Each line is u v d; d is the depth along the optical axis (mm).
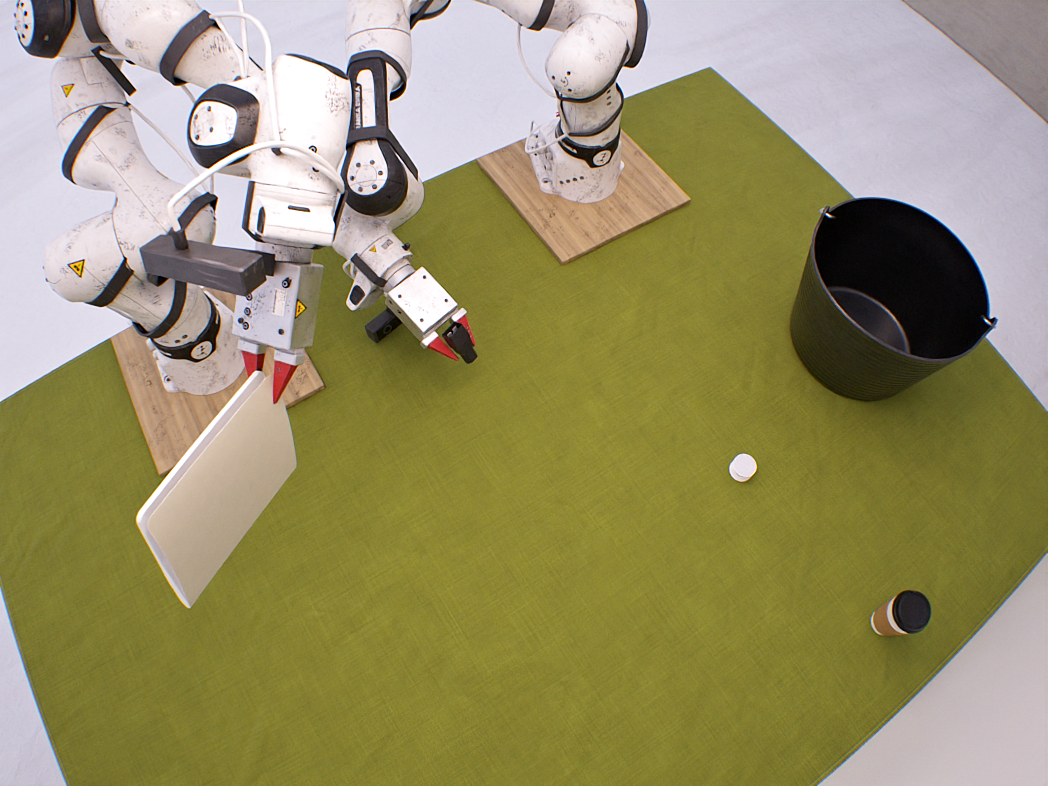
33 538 1047
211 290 1261
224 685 963
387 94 1003
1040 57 2829
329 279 1292
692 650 1007
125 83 855
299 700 960
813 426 1177
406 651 998
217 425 647
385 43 1025
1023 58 2919
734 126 1511
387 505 1099
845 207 1133
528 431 1162
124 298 910
